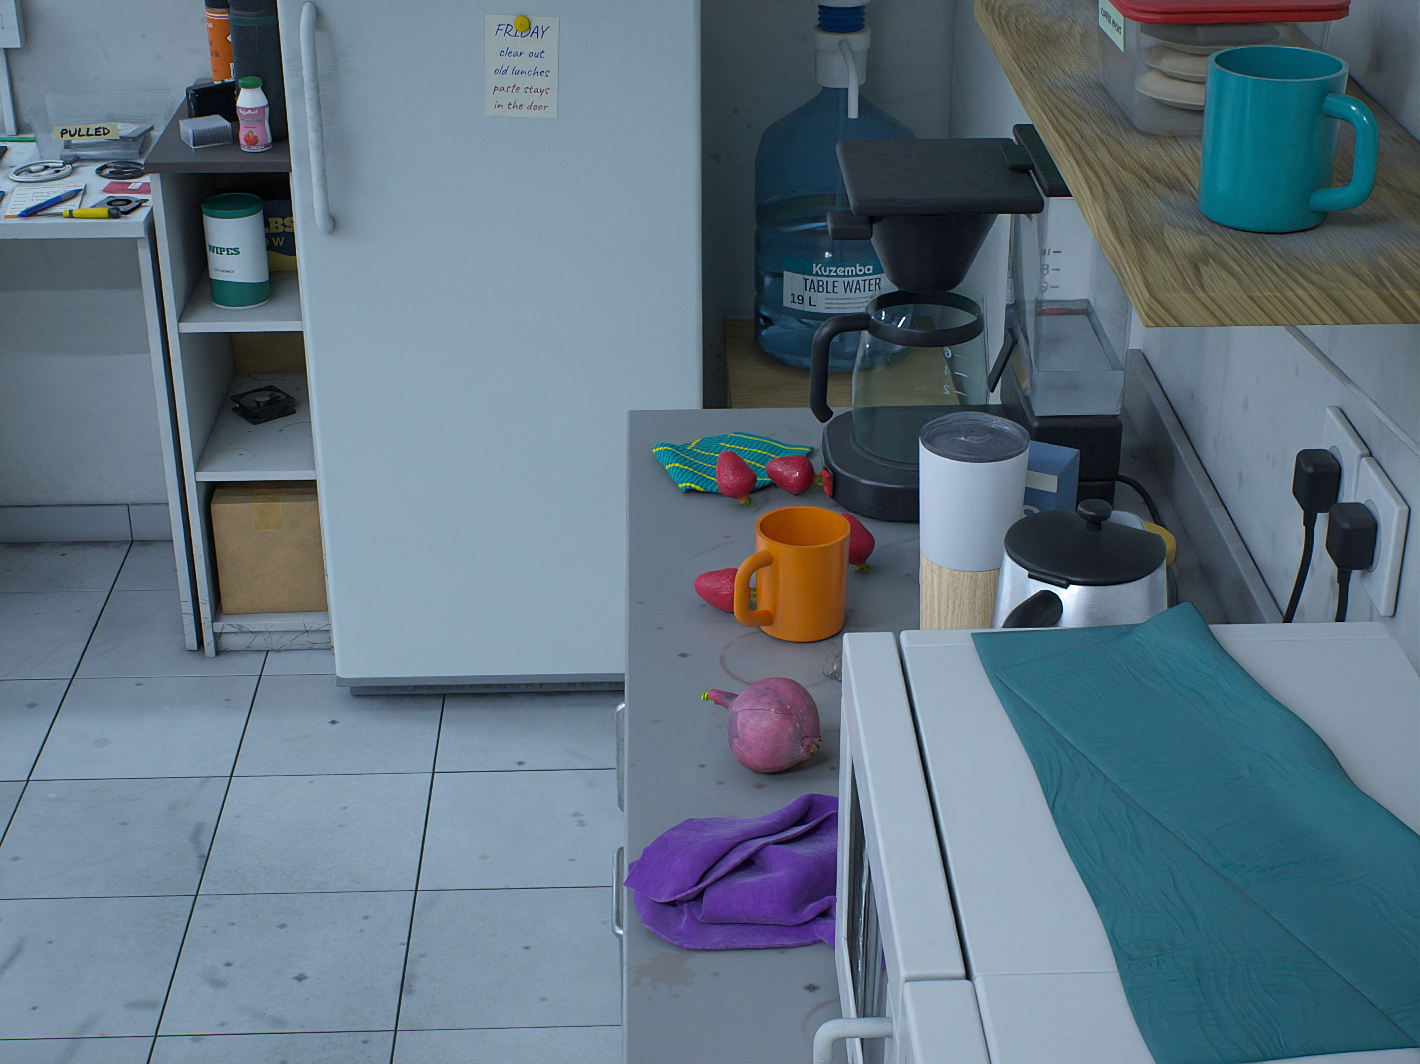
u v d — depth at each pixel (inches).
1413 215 53.35
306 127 123.22
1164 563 62.79
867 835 49.32
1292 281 49.40
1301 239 51.85
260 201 136.68
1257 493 75.16
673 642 75.33
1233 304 48.87
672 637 75.64
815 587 74.22
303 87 122.24
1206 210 52.81
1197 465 82.10
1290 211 51.81
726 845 62.17
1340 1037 41.08
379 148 123.88
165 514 160.17
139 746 136.45
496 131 123.68
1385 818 46.07
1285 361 71.59
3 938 119.45
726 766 68.51
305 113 122.88
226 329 136.35
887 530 82.74
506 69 122.15
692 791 67.28
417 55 121.68
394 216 125.62
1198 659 52.36
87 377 155.80
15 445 157.87
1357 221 52.97
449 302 127.97
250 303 137.99
